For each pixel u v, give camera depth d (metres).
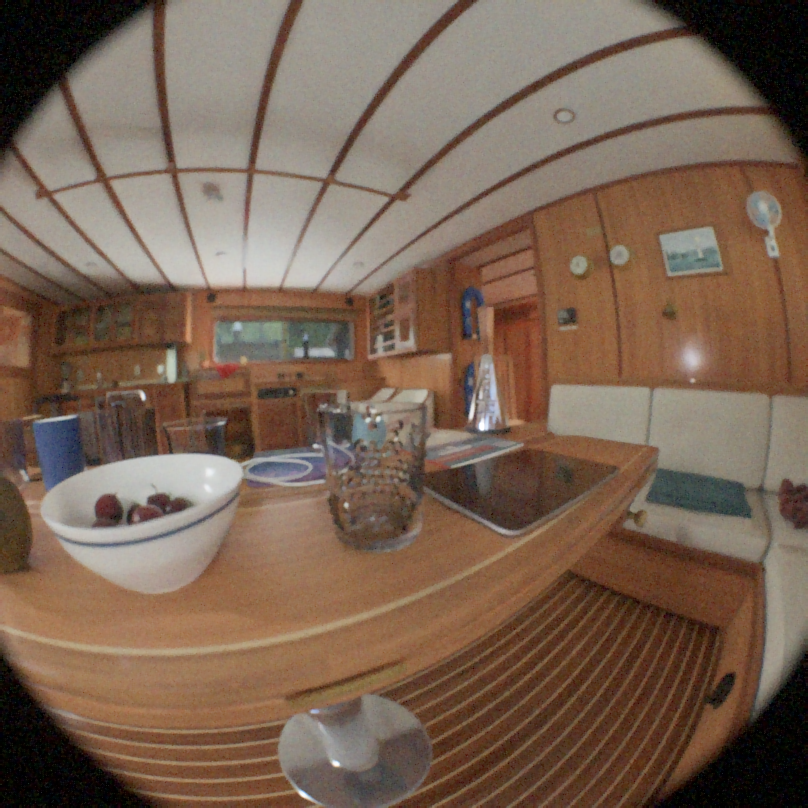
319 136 0.931
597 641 0.592
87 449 1.777
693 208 0.696
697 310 0.835
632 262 1.091
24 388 1.128
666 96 0.316
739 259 0.568
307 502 0.269
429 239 2.162
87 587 0.080
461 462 0.384
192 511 0.106
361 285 3.349
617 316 1.233
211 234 1.629
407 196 1.470
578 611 0.760
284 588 0.139
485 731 0.381
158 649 0.068
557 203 1.398
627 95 0.426
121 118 0.361
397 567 0.167
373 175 1.296
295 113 0.752
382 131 0.942
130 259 1.542
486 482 0.296
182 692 0.053
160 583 0.098
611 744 0.215
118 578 0.079
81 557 0.065
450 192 1.473
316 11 0.261
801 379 0.372
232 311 2.993
